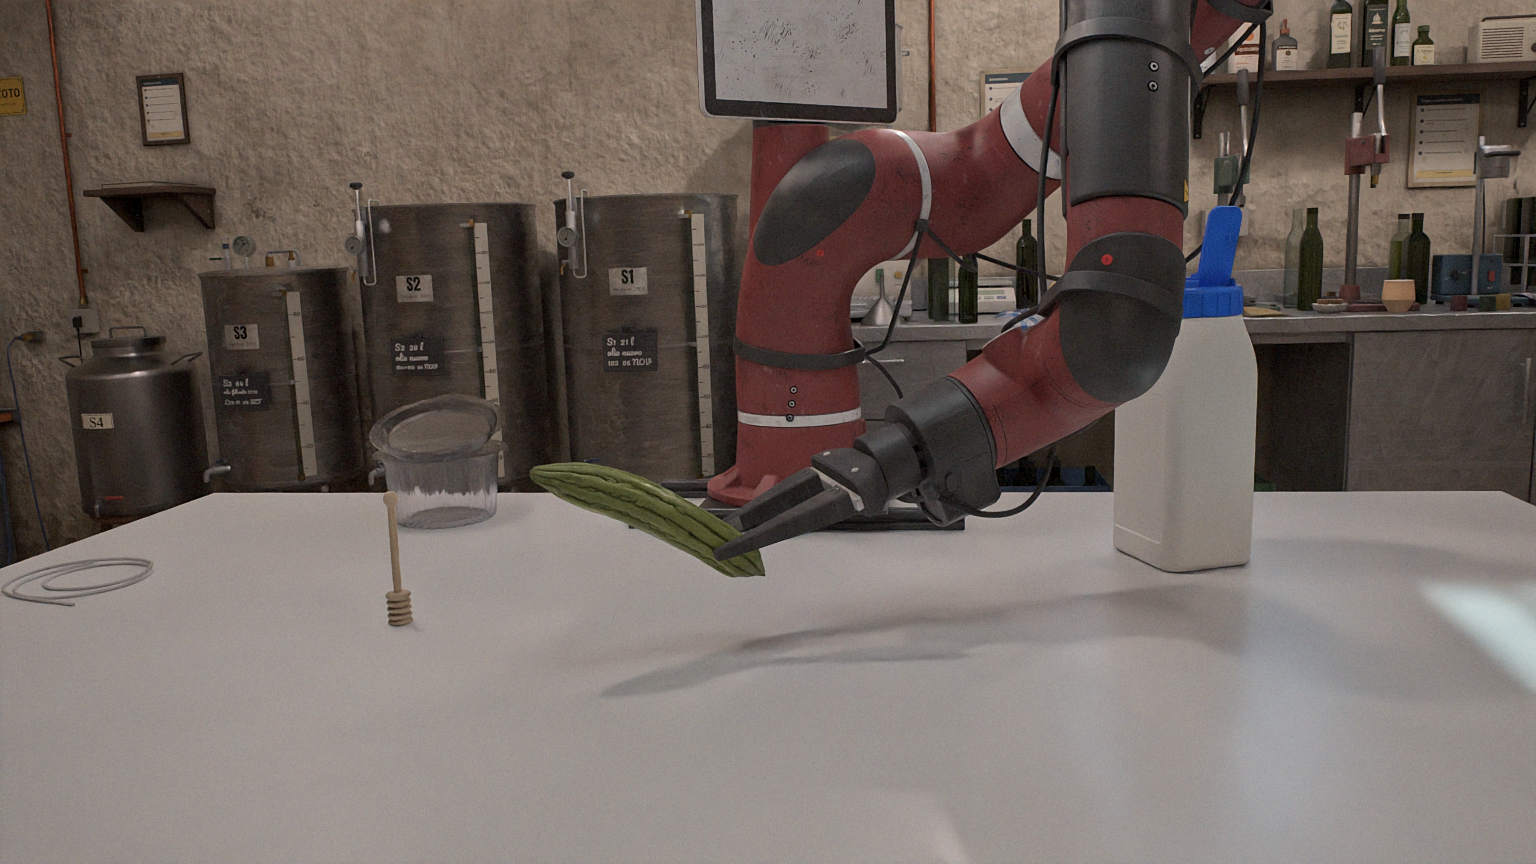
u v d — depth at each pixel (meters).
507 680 0.790
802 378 1.167
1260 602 0.896
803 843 0.560
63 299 4.077
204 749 0.691
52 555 1.178
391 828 0.588
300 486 3.521
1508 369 2.839
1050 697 0.727
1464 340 2.842
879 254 1.135
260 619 0.943
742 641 0.852
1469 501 1.195
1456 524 1.105
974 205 1.162
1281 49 3.288
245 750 0.688
